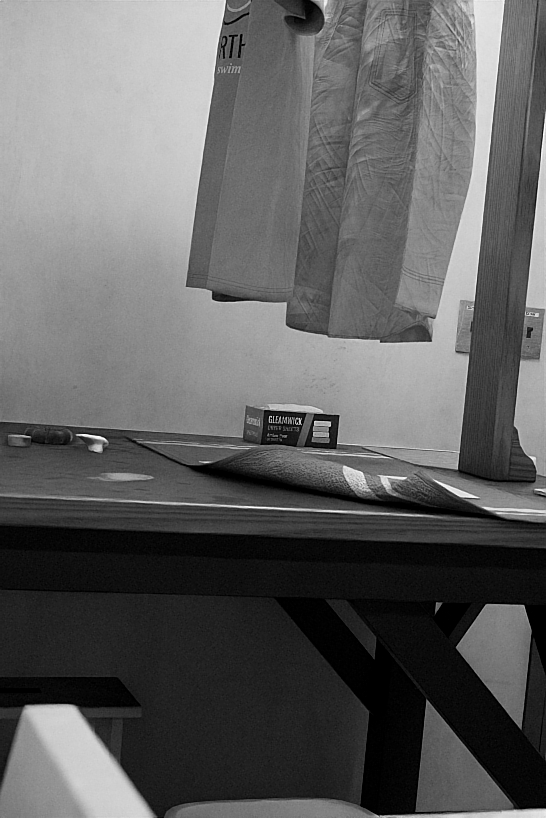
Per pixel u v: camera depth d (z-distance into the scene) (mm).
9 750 2736
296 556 1803
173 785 2845
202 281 2277
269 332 2829
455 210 2088
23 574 1697
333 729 2944
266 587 1794
